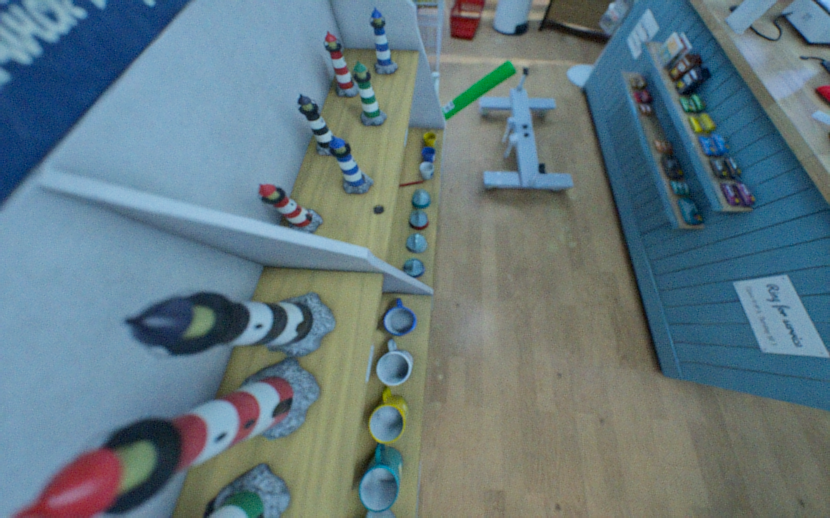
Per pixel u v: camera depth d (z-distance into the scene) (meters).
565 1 2.376
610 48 1.871
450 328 1.432
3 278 0.180
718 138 1.051
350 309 0.419
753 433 1.225
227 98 0.353
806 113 0.857
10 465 0.190
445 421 1.250
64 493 0.146
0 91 0.176
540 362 1.358
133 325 0.178
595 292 1.514
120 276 0.248
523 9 2.443
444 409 1.271
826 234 0.766
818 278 0.776
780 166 0.882
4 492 0.188
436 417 1.257
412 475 0.558
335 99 0.634
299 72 0.519
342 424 0.353
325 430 0.351
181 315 0.196
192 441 0.208
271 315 0.295
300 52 0.517
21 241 0.187
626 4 1.780
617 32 1.808
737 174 0.987
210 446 0.223
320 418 0.356
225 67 0.347
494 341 1.403
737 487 1.143
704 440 1.214
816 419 1.247
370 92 0.528
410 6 0.623
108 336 0.242
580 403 1.279
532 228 1.695
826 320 0.754
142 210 0.228
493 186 1.840
